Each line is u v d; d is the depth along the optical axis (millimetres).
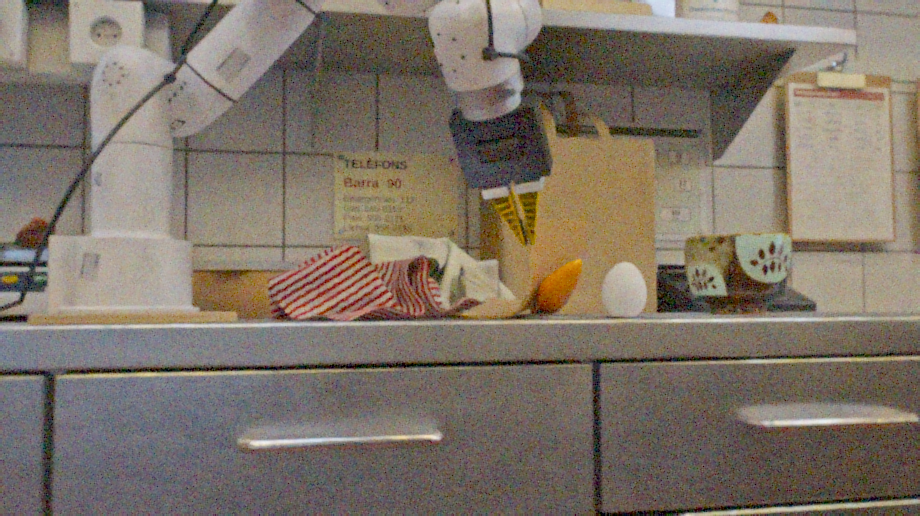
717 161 1595
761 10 1632
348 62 1396
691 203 1573
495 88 873
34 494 775
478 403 865
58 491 779
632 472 895
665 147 1569
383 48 1322
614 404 895
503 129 917
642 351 901
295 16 1003
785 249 988
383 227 1452
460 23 839
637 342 900
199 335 809
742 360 930
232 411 815
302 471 825
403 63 1404
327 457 831
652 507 898
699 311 1301
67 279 849
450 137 1490
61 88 1362
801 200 1594
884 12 1688
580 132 1536
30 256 1085
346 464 834
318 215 1435
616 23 1241
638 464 897
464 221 1487
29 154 1346
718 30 1275
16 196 1339
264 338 821
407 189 1464
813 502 957
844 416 951
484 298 1179
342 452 834
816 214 1599
